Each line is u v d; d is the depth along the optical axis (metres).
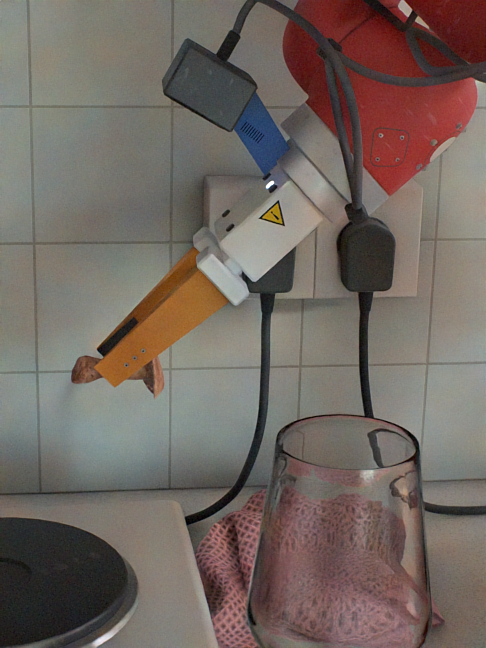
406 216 0.967
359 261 0.949
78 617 0.728
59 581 0.765
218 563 0.900
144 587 0.783
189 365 1.028
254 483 1.065
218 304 0.805
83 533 0.822
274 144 0.804
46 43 0.943
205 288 0.801
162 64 0.957
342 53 0.786
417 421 1.066
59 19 0.939
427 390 1.059
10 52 0.942
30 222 0.980
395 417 1.063
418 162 0.798
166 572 0.801
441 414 1.067
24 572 0.779
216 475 1.059
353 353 1.042
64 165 0.970
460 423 1.071
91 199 0.980
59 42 0.944
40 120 0.959
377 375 1.050
